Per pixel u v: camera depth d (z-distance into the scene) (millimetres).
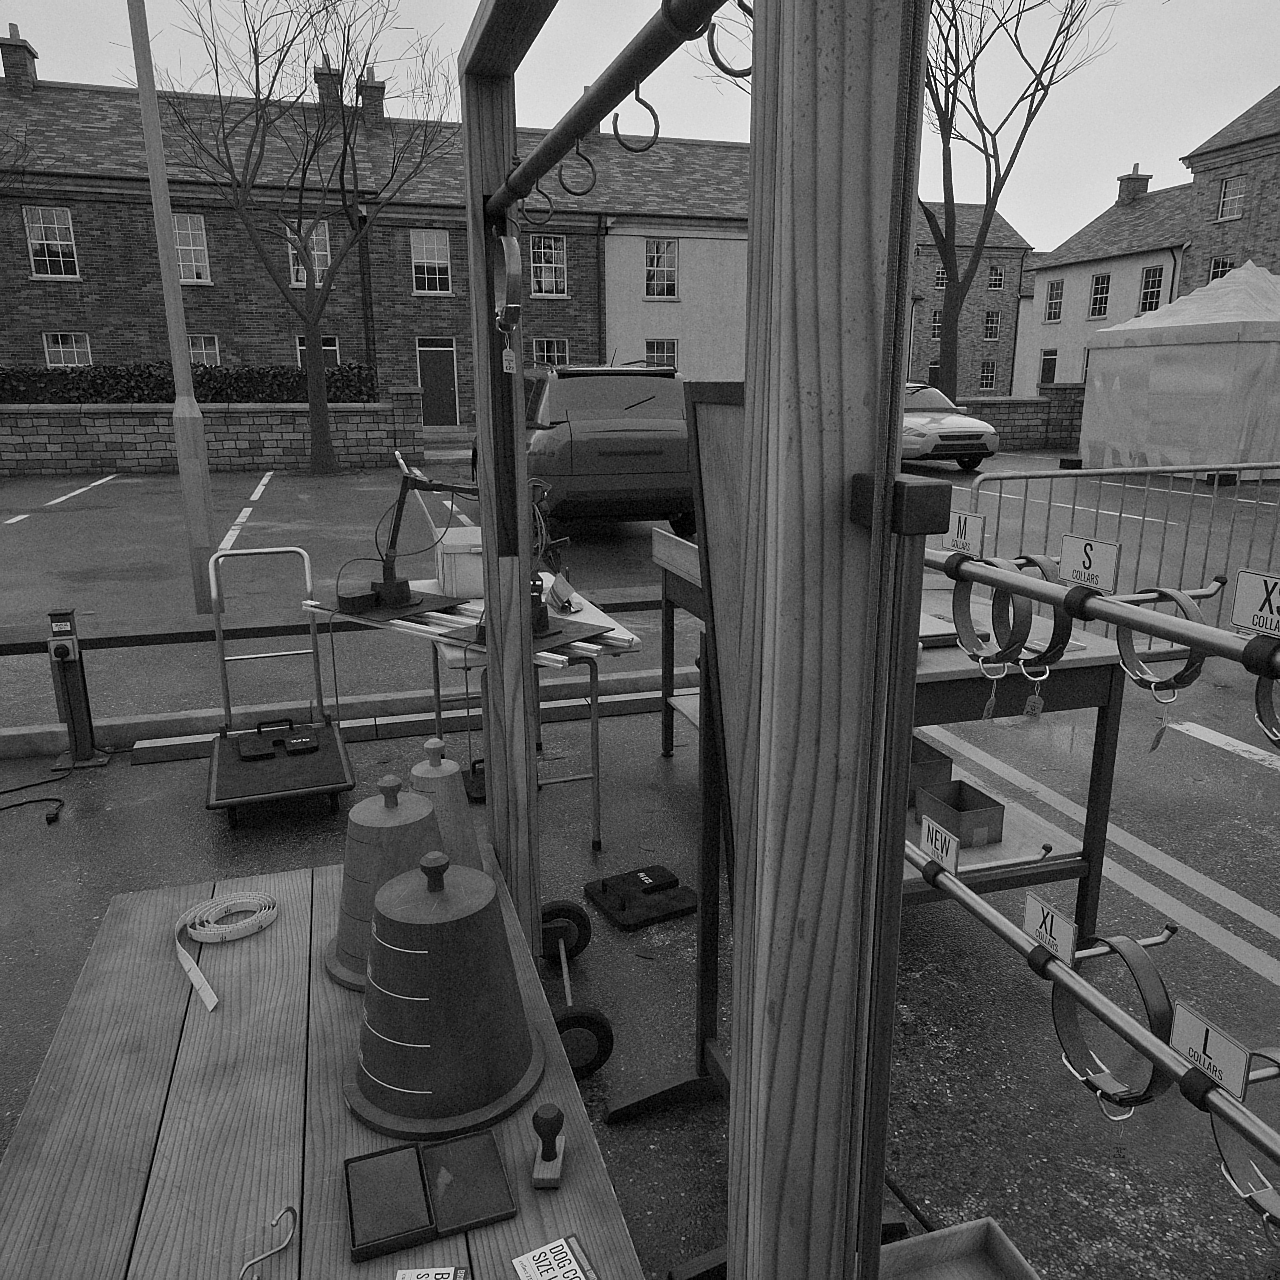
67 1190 958
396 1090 1025
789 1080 570
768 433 493
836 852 542
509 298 1267
